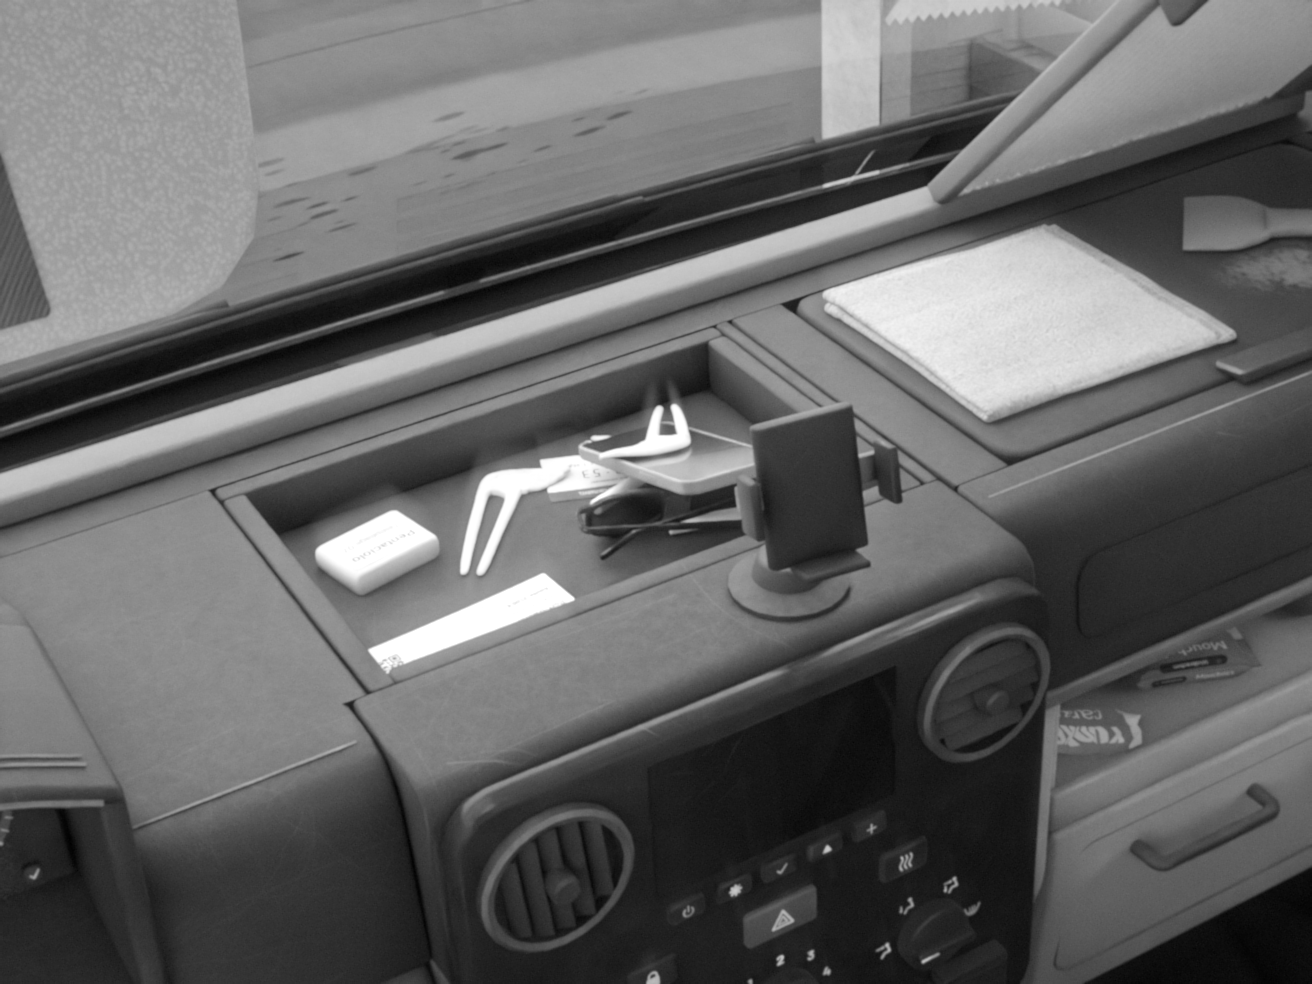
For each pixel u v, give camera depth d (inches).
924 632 48.40
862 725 48.61
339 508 56.10
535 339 59.28
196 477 55.18
